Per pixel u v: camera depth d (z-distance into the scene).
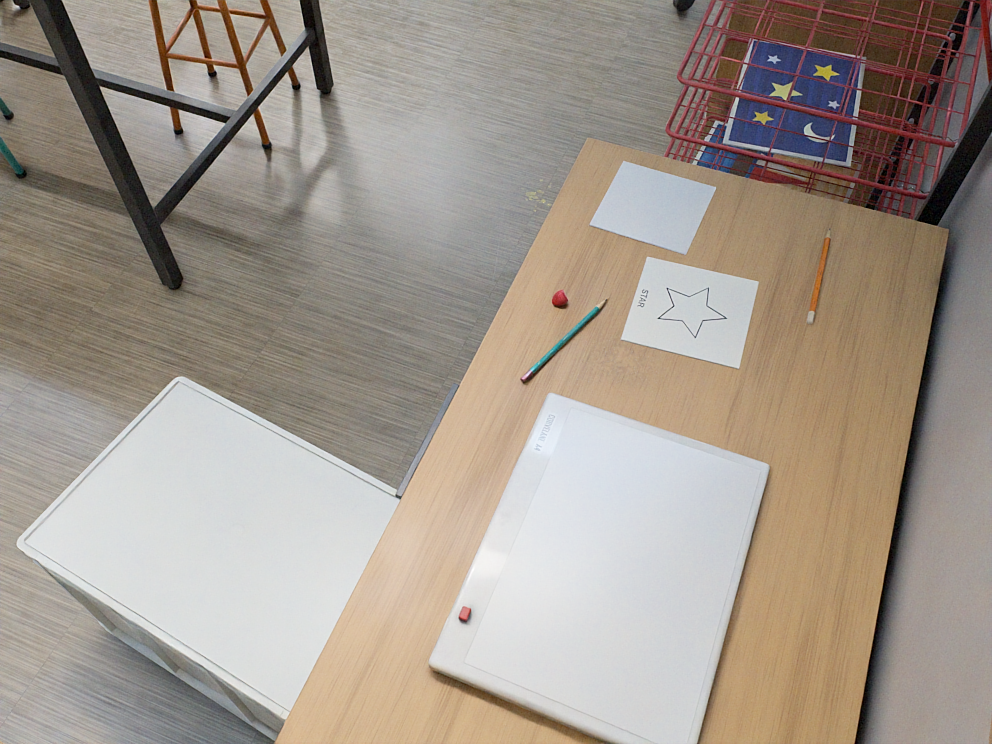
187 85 2.847
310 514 1.567
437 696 0.930
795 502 1.048
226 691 1.573
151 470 1.618
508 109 2.783
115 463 1.626
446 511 1.043
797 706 0.923
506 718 0.918
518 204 2.563
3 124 2.750
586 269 1.245
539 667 0.924
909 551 0.993
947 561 0.861
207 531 1.552
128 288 2.398
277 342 2.299
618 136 2.713
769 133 1.591
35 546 1.540
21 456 2.122
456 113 2.774
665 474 1.045
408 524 1.035
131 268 2.436
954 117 1.641
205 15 3.042
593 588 0.970
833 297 1.214
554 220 1.297
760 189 1.326
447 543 1.021
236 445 1.644
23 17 3.038
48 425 2.168
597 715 0.899
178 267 2.359
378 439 2.139
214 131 2.732
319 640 1.446
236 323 2.333
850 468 1.072
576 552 0.992
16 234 2.505
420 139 2.712
